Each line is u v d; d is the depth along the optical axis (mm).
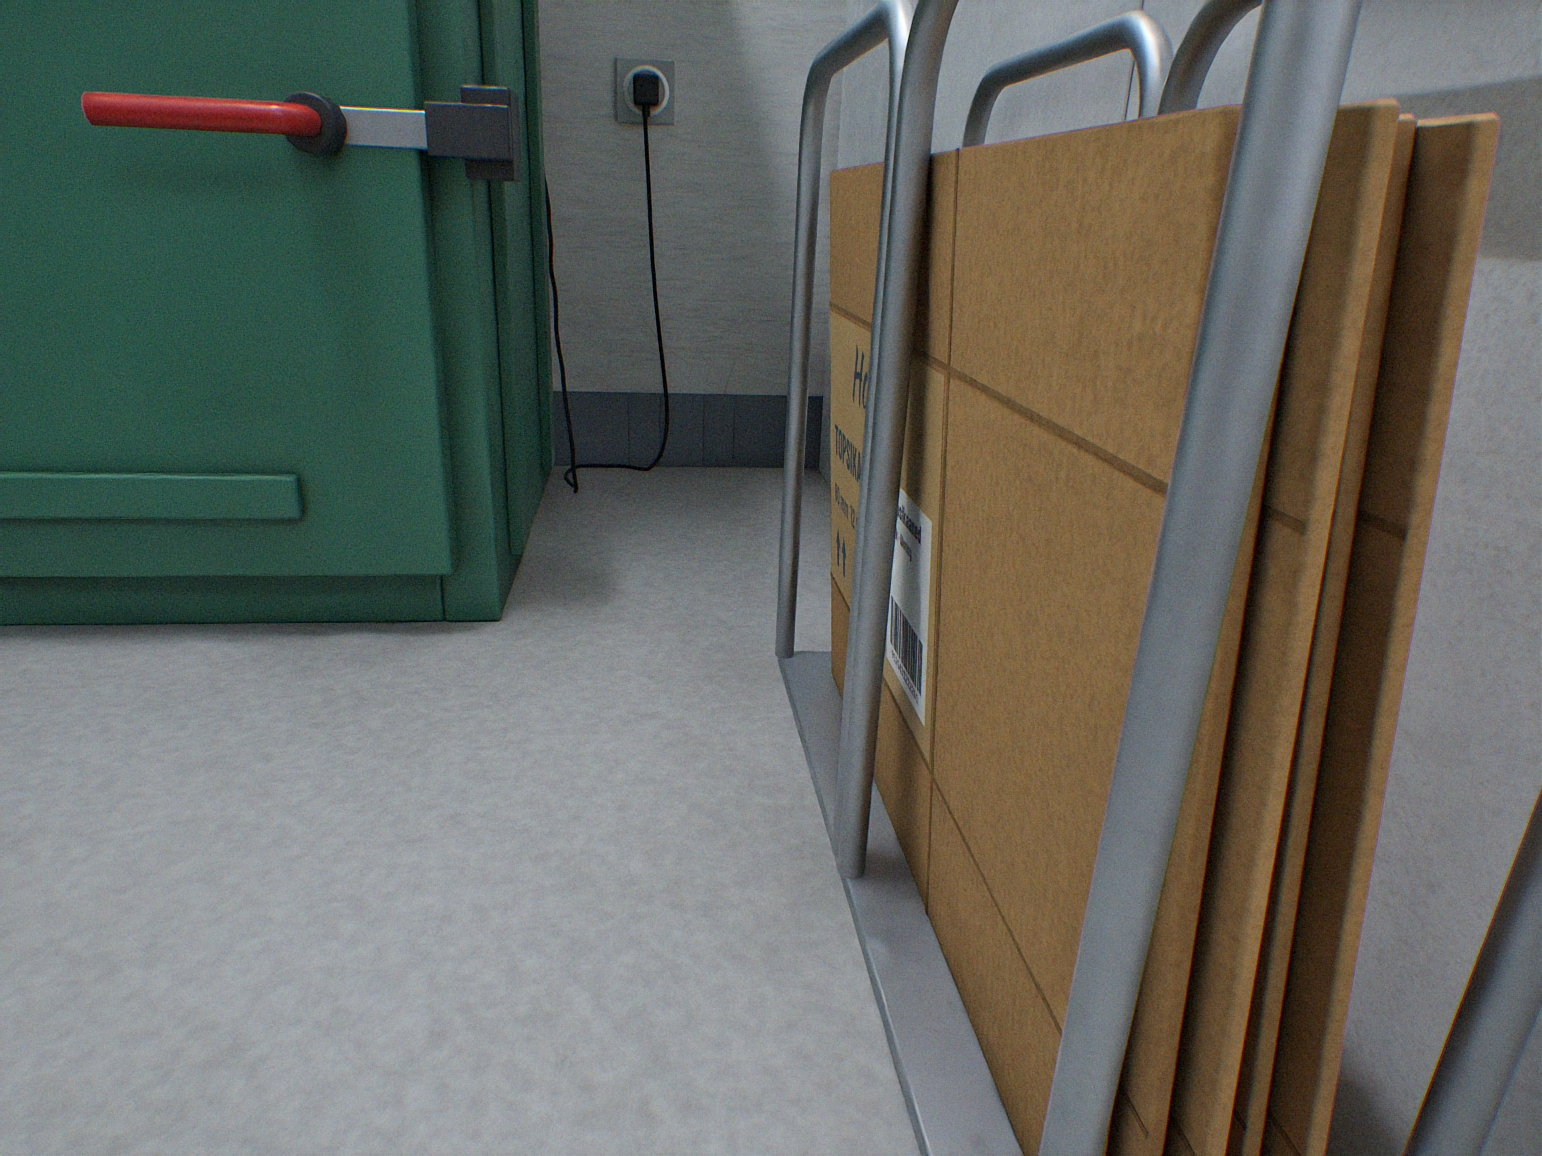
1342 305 225
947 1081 475
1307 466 241
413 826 668
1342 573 267
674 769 749
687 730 805
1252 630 271
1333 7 183
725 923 590
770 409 1588
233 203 794
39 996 517
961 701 485
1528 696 318
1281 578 255
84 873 610
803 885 626
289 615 965
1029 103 726
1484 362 334
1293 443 245
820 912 603
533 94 1223
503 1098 470
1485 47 333
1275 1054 342
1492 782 331
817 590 1111
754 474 1580
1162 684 236
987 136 815
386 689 850
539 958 557
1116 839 255
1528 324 317
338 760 742
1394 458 249
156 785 702
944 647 509
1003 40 778
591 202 1450
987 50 814
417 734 782
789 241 1502
